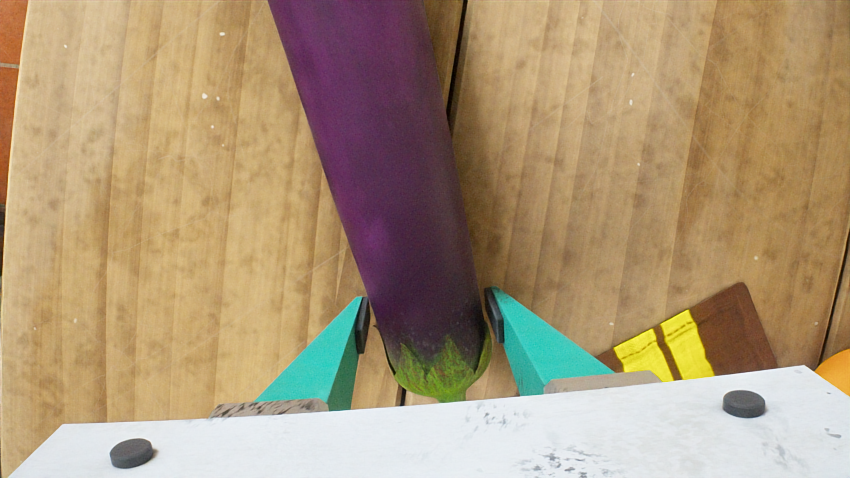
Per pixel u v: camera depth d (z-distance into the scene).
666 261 0.228
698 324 0.231
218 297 0.216
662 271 0.228
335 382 0.134
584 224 0.223
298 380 0.134
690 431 0.084
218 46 0.204
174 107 0.205
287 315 0.219
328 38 0.168
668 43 0.216
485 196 0.219
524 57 0.213
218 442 0.090
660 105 0.219
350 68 0.169
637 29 0.214
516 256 0.223
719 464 0.075
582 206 0.222
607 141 0.219
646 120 0.219
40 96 0.201
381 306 0.185
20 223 0.206
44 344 0.213
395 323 0.184
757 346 0.234
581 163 0.220
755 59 0.219
